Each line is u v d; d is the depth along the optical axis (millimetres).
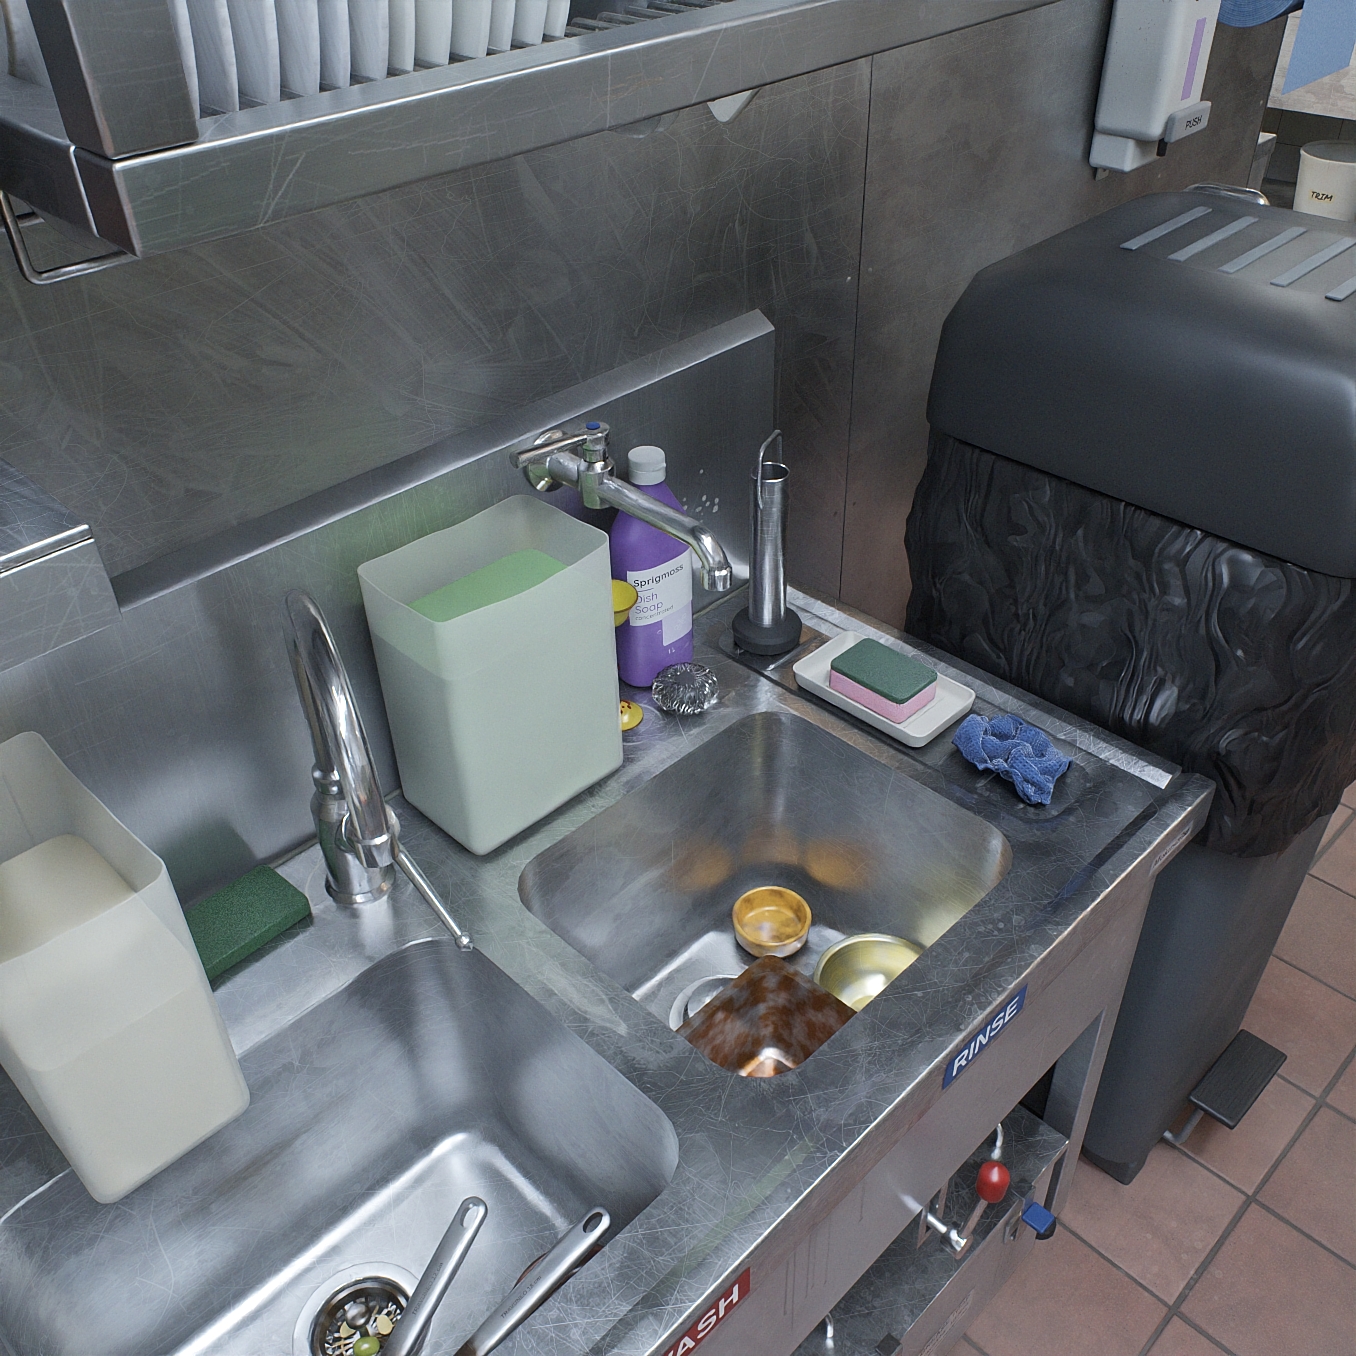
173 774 1049
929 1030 994
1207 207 1286
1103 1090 1615
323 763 1046
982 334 1207
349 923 1105
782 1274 964
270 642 1063
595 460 1137
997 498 1271
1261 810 1217
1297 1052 1880
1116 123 1640
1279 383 1039
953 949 1065
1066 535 1227
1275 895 1500
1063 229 1735
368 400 1062
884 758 1258
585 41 566
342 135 484
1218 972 1456
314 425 1035
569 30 642
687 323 1293
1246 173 2063
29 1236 924
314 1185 1123
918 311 1573
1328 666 1119
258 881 1125
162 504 971
